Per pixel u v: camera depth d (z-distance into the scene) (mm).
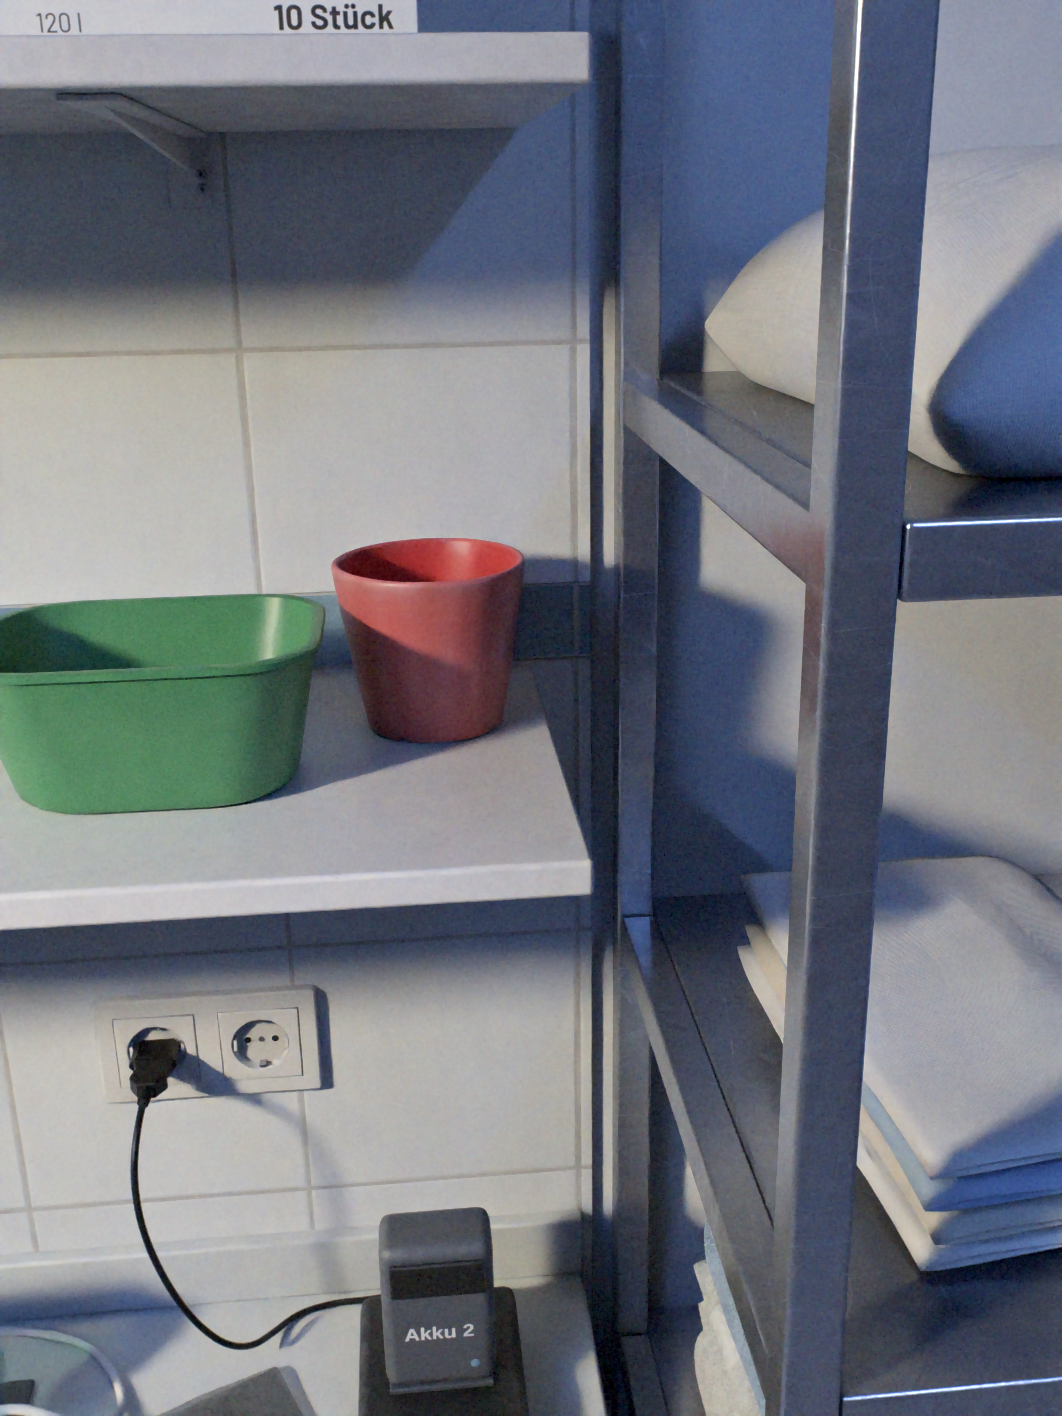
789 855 993
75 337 825
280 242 819
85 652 771
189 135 765
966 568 457
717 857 988
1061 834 1009
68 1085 988
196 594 882
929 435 498
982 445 487
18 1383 969
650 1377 1043
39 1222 1022
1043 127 847
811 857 487
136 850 654
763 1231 665
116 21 604
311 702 849
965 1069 683
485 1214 912
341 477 867
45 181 796
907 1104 661
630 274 825
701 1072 788
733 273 858
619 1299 1072
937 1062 690
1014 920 813
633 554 881
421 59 520
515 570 758
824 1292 549
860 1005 507
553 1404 951
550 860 637
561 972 996
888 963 782
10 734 668
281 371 843
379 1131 1025
